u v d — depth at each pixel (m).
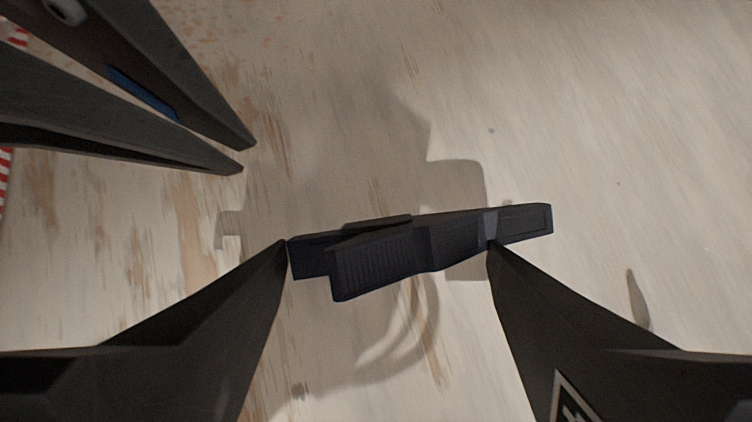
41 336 0.197
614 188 0.219
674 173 0.222
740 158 0.225
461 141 0.228
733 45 0.248
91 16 0.068
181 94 0.079
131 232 0.213
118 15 0.068
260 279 0.104
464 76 0.241
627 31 0.251
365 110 0.235
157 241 0.212
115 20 0.068
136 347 0.068
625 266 0.207
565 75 0.241
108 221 0.215
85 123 0.065
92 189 0.221
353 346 0.195
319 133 0.230
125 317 0.200
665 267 0.206
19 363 0.051
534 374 0.096
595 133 0.230
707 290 0.203
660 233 0.212
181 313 0.083
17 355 0.052
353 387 0.190
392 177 0.222
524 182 0.221
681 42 0.249
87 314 0.200
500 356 0.194
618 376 0.066
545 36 0.250
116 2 0.068
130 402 0.061
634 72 0.242
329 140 0.229
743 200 0.217
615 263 0.207
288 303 0.202
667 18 0.254
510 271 0.105
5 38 0.247
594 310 0.083
